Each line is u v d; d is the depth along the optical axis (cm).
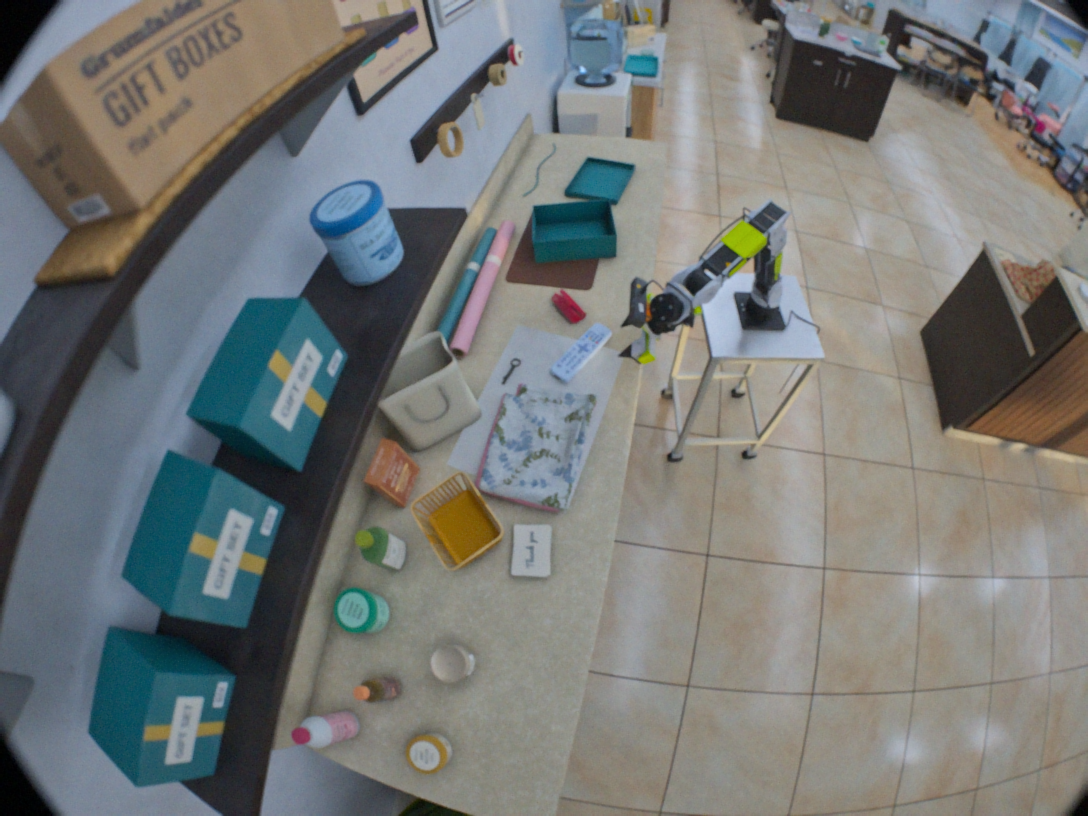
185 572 33.6
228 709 37.3
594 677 153.3
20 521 13.6
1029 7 324.6
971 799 98.3
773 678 146.0
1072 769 82.9
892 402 198.1
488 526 93.7
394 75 74.6
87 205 21.3
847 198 279.5
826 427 194.8
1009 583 144.7
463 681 78.7
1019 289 135.9
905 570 158.5
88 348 18.5
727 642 155.3
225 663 40.1
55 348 17.7
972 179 307.6
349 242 58.6
